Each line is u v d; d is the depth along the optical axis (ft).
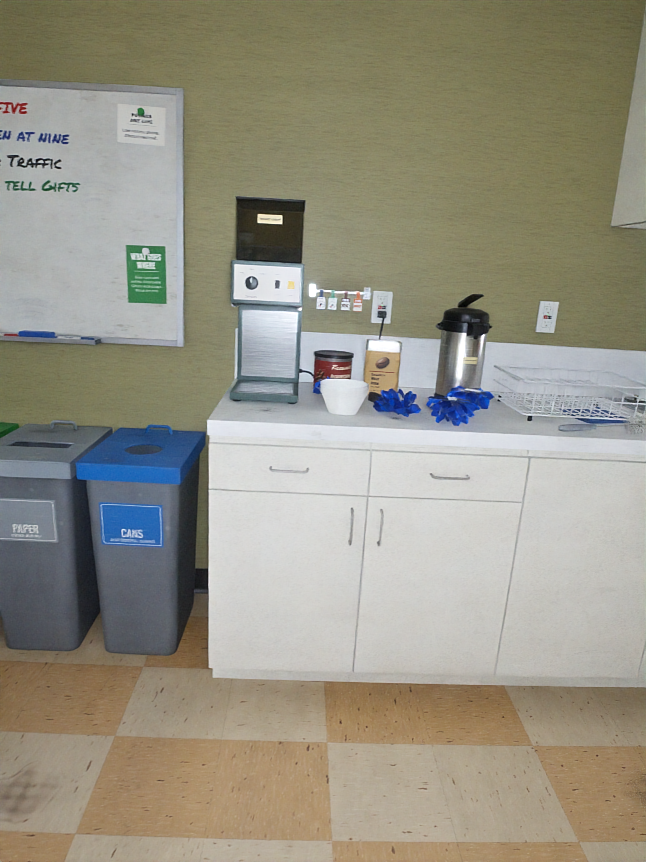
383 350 6.328
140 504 5.899
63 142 6.258
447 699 6.039
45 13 5.951
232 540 5.401
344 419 5.314
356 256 6.703
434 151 6.420
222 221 6.561
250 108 6.255
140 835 4.370
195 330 6.880
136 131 6.247
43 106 6.156
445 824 4.611
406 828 4.560
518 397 6.859
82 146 6.274
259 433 5.066
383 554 5.480
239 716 5.646
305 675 6.191
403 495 5.325
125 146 6.287
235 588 5.536
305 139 6.354
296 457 5.200
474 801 4.835
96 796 4.675
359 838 4.455
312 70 6.171
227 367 7.009
